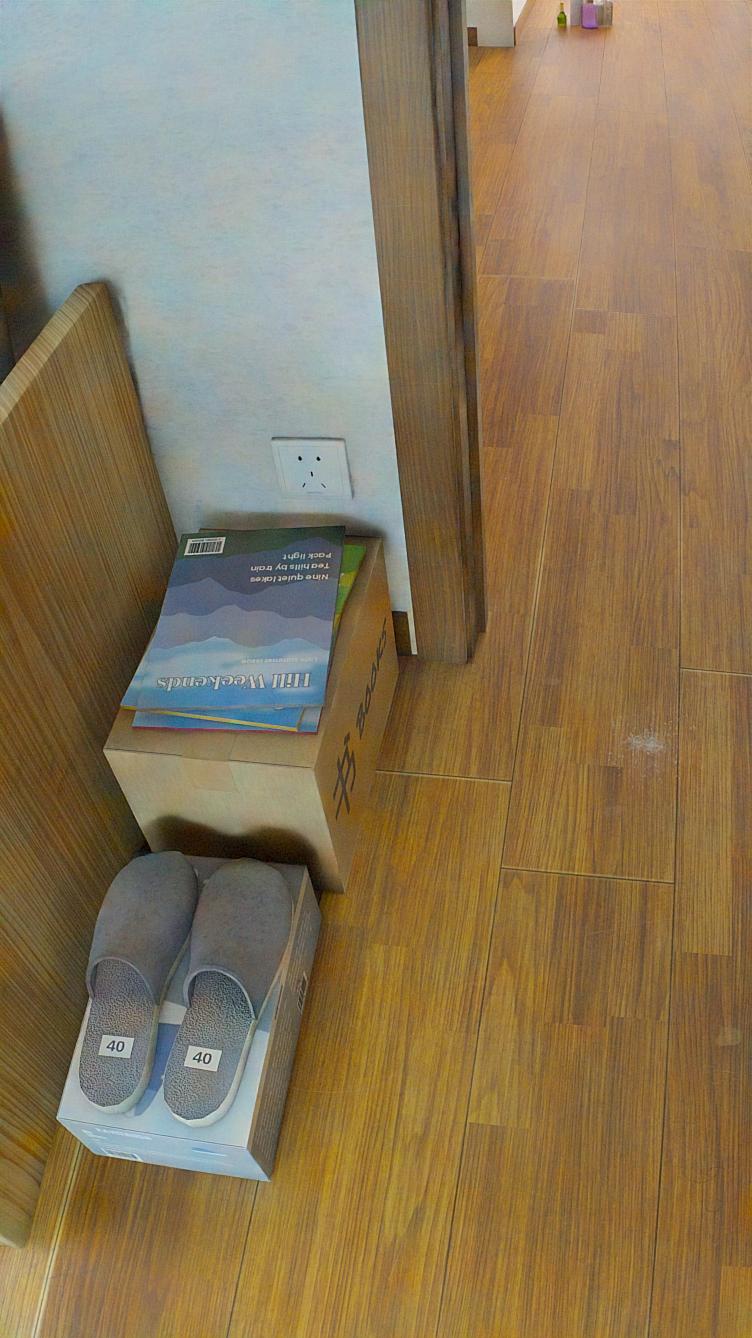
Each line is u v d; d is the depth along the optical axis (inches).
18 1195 38.26
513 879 48.04
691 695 53.73
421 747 52.34
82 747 42.22
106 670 43.76
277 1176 40.69
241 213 36.27
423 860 48.73
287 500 48.16
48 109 32.25
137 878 41.44
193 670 42.66
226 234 37.08
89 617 41.61
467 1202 39.98
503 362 71.15
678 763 51.37
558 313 74.92
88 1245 39.02
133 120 32.89
